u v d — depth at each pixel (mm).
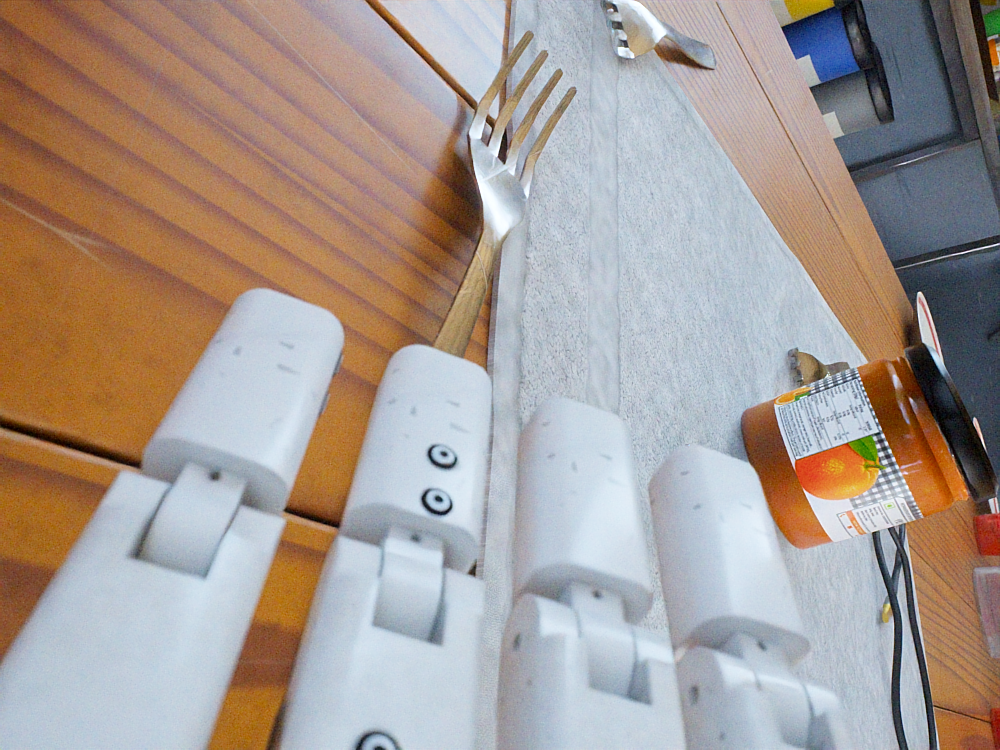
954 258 3004
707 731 75
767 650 83
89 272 116
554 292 227
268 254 145
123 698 52
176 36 137
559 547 80
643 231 293
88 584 57
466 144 208
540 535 83
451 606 68
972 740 721
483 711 164
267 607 130
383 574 69
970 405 3934
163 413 121
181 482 70
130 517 62
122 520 62
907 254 3982
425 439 83
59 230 114
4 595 99
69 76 120
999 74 2695
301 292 150
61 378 110
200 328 130
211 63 143
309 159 159
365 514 76
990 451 3806
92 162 120
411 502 76
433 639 69
